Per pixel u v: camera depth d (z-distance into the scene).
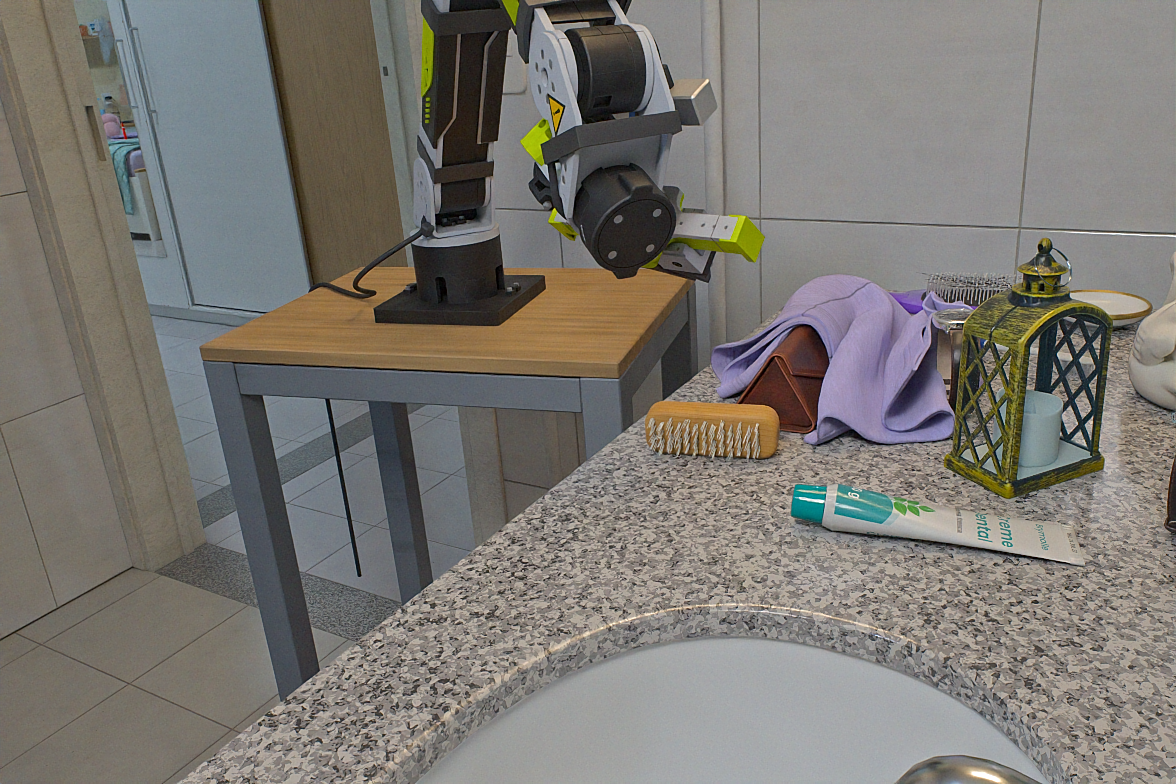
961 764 0.261
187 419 3.240
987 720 0.461
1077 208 1.026
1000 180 1.055
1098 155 0.999
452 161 0.937
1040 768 0.422
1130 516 0.578
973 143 1.056
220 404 0.999
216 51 3.708
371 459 2.823
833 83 1.109
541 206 1.374
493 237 1.005
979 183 1.067
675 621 0.527
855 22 1.074
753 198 1.207
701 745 0.550
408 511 1.343
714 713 0.547
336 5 3.373
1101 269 1.035
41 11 1.920
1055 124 1.009
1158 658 0.457
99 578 2.264
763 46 1.135
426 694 0.472
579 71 0.624
